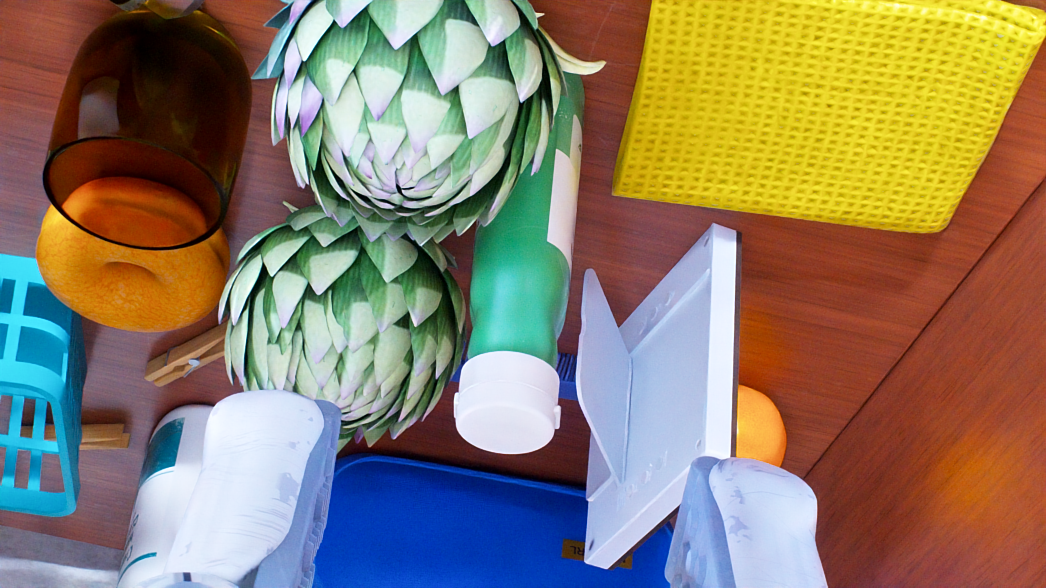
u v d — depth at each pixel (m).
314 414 0.197
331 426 0.198
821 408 1.038
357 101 0.682
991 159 0.859
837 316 0.967
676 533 0.206
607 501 0.931
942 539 0.893
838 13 0.774
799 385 1.022
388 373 0.815
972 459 0.880
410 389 0.825
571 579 1.065
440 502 1.077
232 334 0.837
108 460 1.153
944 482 0.905
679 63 0.807
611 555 0.926
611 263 0.947
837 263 0.931
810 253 0.927
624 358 0.954
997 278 0.897
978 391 0.890
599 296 0.914
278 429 0.193
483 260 0.768
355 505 1.070
